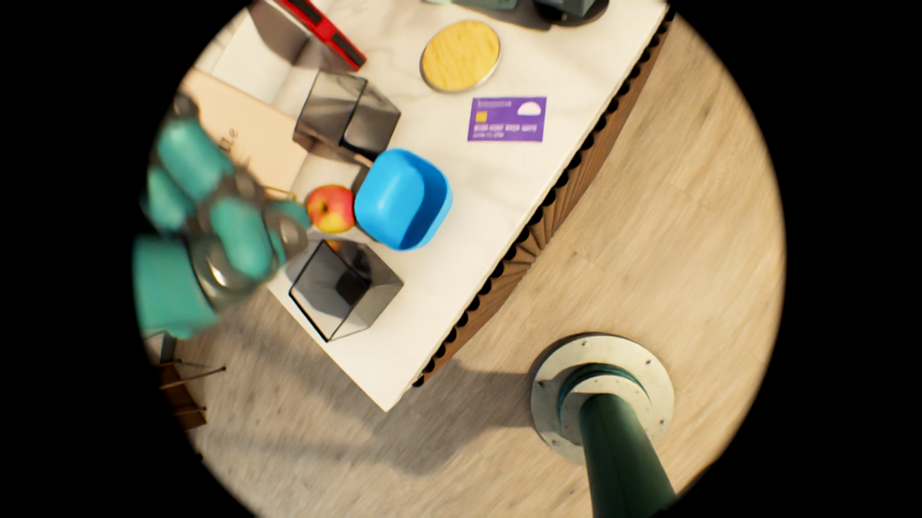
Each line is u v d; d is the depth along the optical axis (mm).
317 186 391
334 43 316
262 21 336
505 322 1062
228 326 1543
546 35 300
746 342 809
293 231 110
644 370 874
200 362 1647
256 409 1467
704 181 866
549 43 299
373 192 332
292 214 116
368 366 360
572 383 886
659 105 911
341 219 324
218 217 78
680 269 888
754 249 810
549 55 299
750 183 814
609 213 961
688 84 877
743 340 813
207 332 1615
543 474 1003
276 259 88
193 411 1542
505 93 313
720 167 848
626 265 942
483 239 318
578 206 993
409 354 342
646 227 924
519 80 309
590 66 286
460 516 1096
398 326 348
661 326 902
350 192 338
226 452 1582
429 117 341
